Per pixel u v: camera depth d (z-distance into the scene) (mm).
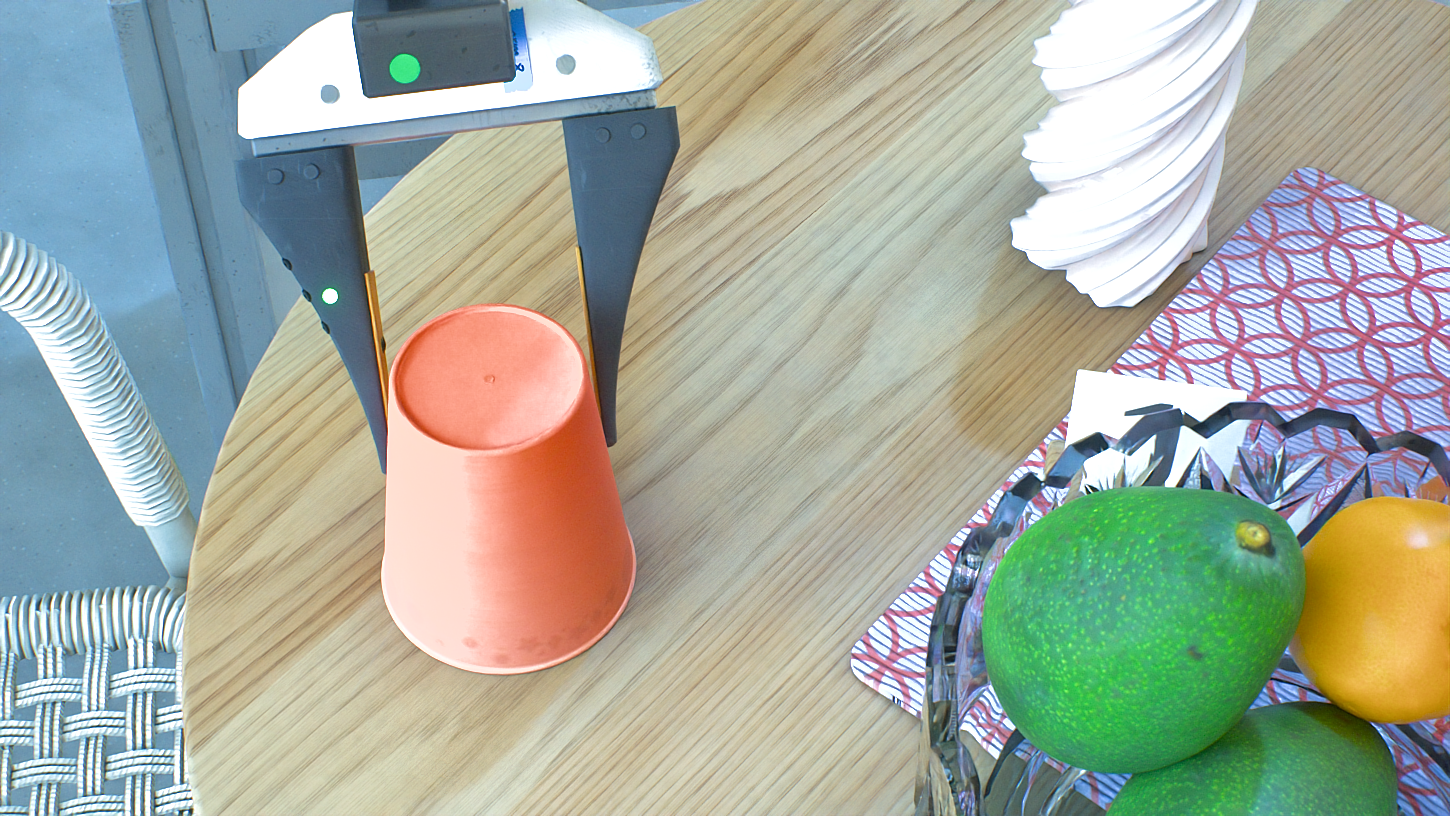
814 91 952
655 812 760
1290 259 895
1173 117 815
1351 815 635
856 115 944
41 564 1734
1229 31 802
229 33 1130
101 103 2011
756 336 877
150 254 1911
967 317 882
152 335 1861
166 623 1159
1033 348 873
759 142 935
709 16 977
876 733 778
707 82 955
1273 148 933
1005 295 889
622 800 763
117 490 1147
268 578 814
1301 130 939
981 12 979
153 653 1159
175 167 1183
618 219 774
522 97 762
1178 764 645
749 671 792
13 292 1037
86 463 1788
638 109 780
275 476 839
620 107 779
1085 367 868
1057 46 813
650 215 776
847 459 843
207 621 803
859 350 873
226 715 782
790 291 890
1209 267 892
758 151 932
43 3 2084
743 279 893
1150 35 788
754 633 800
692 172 926
